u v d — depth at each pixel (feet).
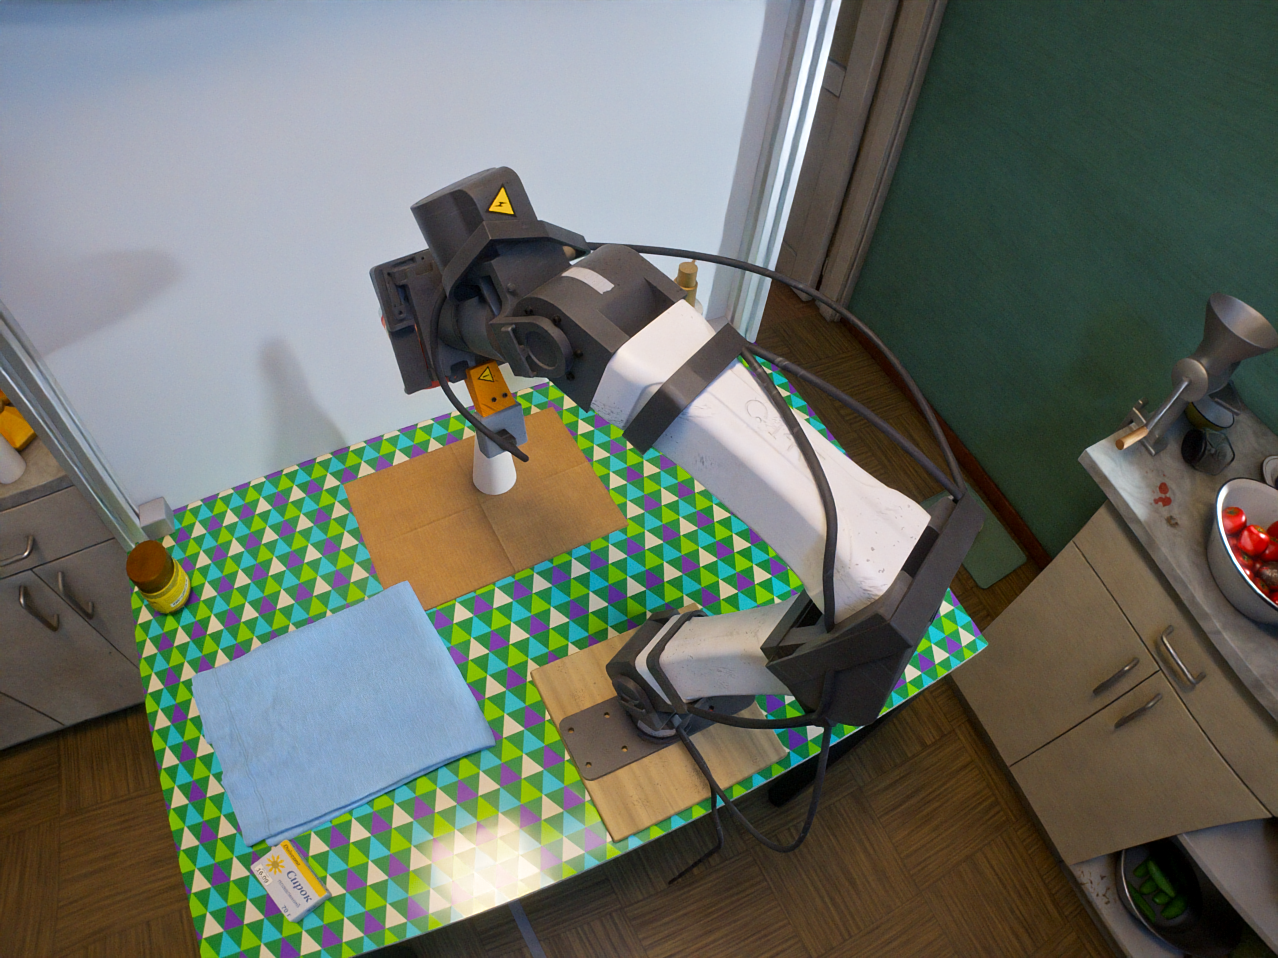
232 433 2.656
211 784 2.129
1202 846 3.358
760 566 2.875
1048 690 4.306
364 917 1.952
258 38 1.604
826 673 1.286
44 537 3.022
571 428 3.210
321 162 2.025
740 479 1.236
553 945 4.243
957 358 6.714
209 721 2.239
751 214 3.065
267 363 2.506
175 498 2.728
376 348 2.729
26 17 1.326
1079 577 3.858
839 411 7.333
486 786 2.276
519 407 1.816
